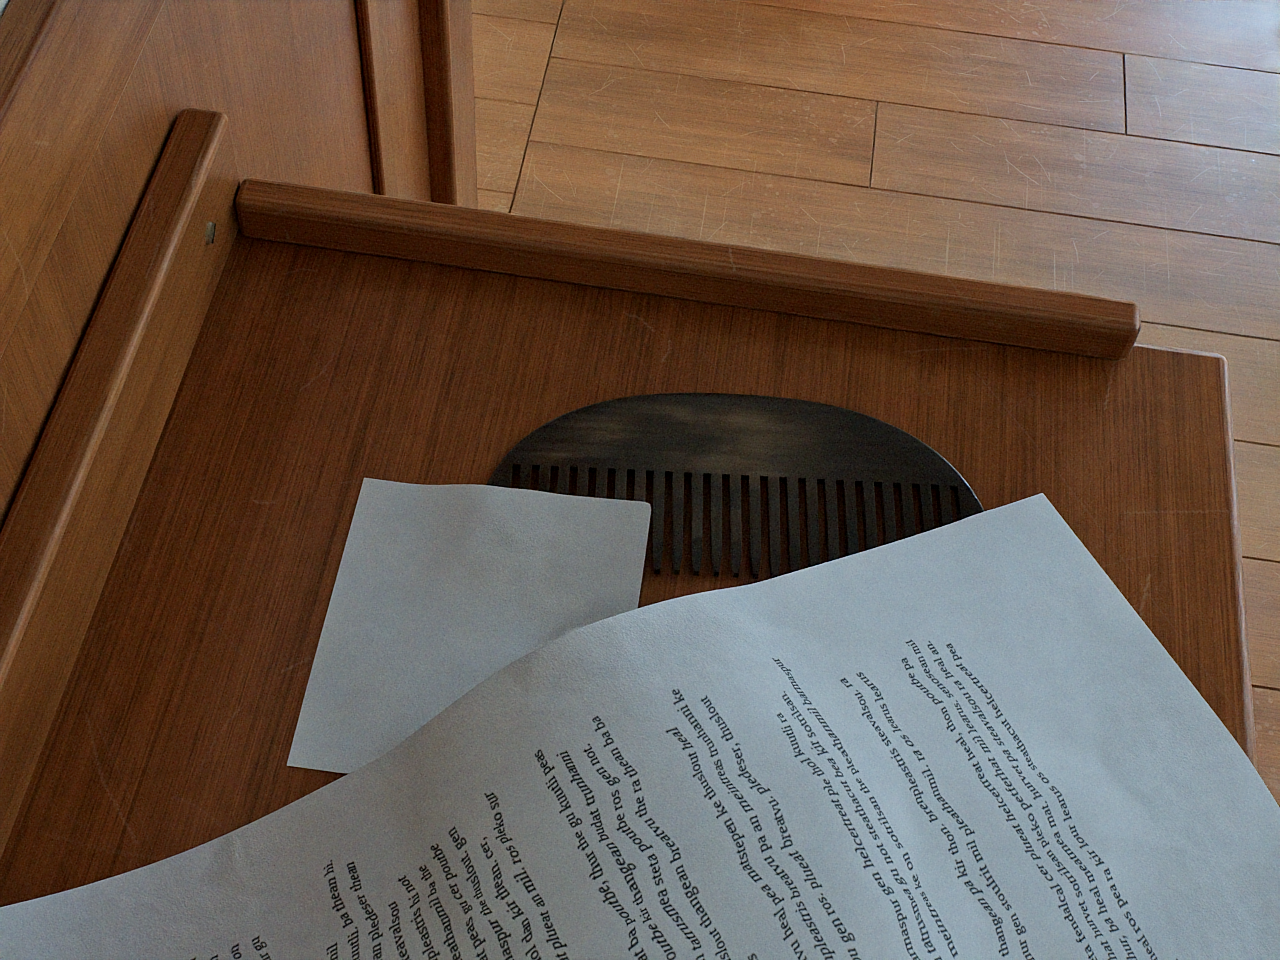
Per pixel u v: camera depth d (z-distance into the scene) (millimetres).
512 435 457
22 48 345
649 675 377
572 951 341
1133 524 448
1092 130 1879
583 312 482
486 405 462
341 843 375
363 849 372
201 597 424
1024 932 363
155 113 451
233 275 485
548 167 1811
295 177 600
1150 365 479
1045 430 465
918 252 1763
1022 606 425
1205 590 437
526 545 431
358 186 700
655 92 1883
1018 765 390
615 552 431
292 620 422
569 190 1794
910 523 440
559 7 1957
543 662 381
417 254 485
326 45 616
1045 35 1963
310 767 399
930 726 389
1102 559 441
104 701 407
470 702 381
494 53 1909
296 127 592
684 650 383
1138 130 1880
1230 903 387
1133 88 1918
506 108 1860
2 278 345
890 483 447
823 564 419
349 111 666
